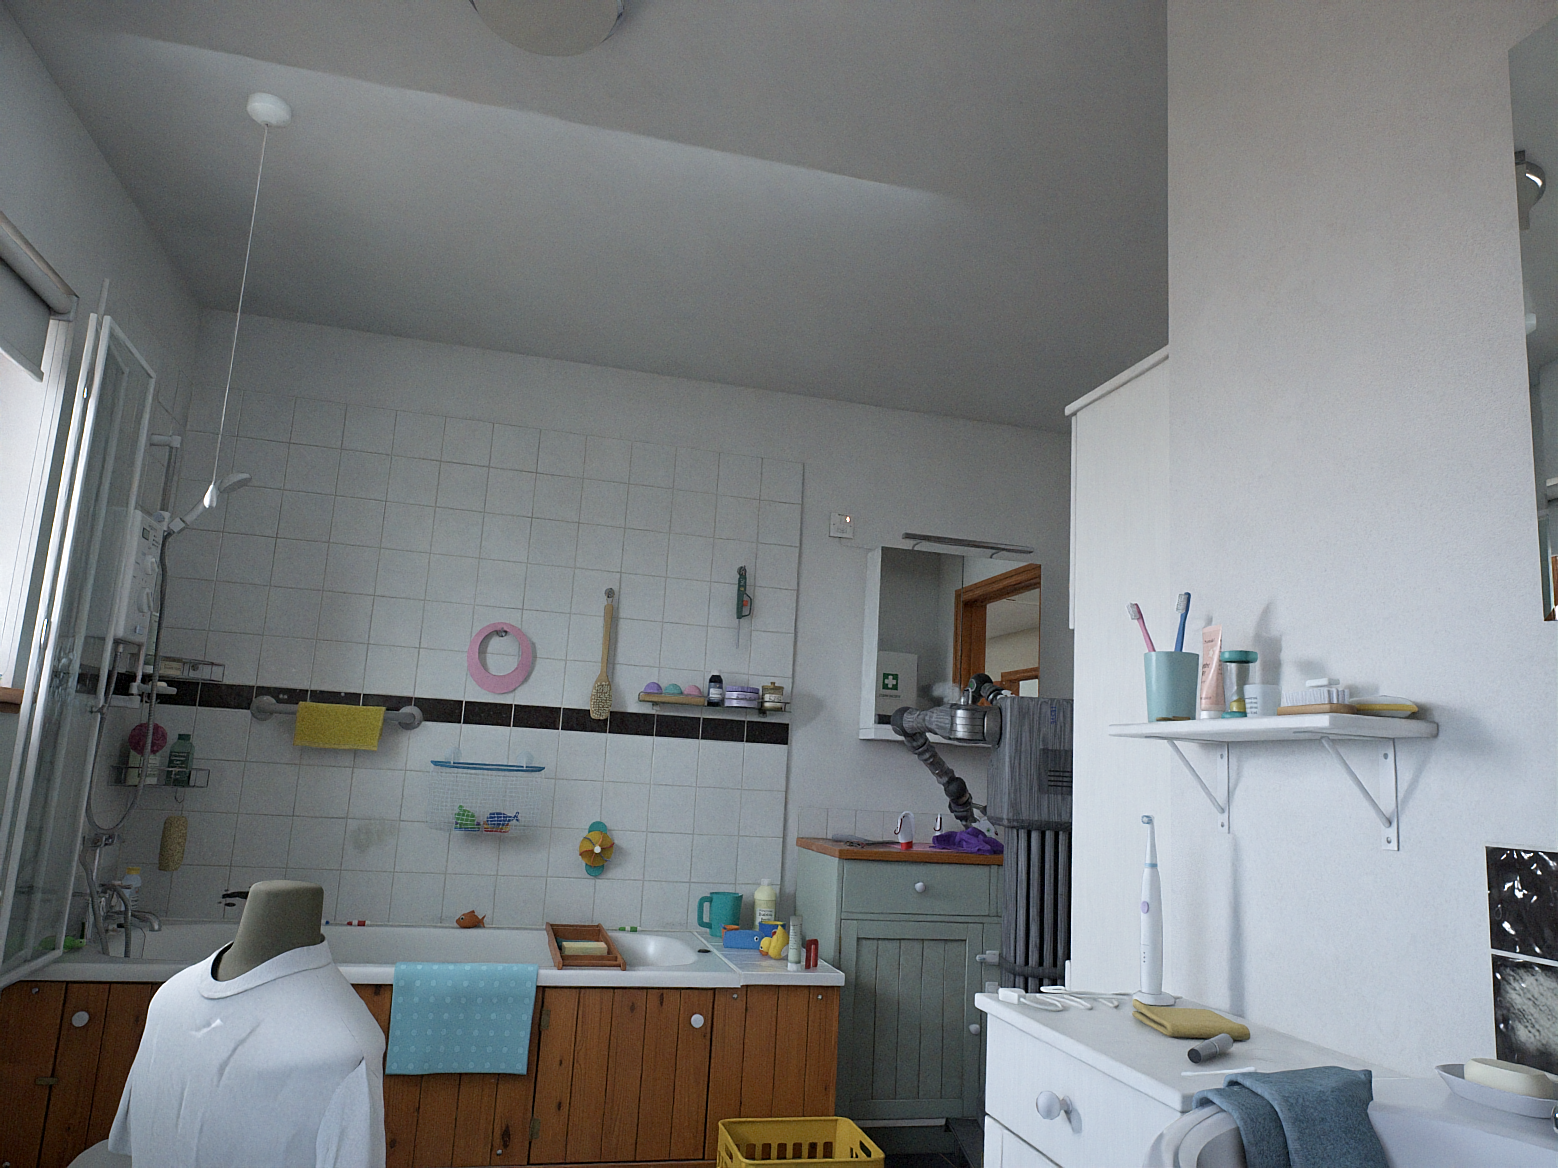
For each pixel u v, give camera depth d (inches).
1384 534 48.26
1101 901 69.46
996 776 117.17
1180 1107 38.69
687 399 146.95
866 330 128.12
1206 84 64.98
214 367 132.38
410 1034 101.55
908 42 77.76
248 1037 59.78
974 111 85.27
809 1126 108.49
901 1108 122.03
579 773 135.50
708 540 144.25
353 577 132.31
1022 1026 50.15
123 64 85.69
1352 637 49.49
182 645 126.45
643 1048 107.19
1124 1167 42.26
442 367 139.32
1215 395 61.15
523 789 133.54
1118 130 86.62
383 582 133.09
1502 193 44.02
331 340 136.35
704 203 101.54
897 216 101.83
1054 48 77.49
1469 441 44.39
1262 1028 50.64
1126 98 82.58
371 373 136.97
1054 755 113.78
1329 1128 35.61
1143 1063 42.70
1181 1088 39.36
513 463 139.26
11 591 92.70
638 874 135.44
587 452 141.95
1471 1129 34.59
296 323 135.60
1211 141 63.92
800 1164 96.37
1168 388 67.79
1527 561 41.32
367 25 79.37
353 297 127.35
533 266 116.60
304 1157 57.64
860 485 151.41
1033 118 85.72
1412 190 48.63
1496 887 40.92
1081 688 74.42
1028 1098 49.90
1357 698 45.93
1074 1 72.76
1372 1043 46.17
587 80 84.26
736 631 143.32
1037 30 75.75
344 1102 58.00
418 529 135.10
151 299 115.49
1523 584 41.39
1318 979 49.46
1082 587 75.62
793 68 81.37
